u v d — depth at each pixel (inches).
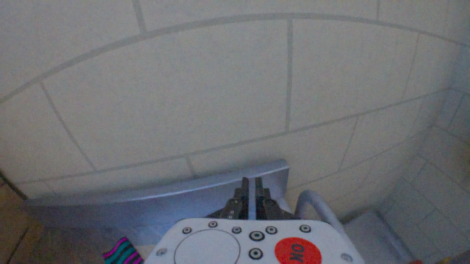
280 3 6.75
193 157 10.75
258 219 4.32
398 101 12.42
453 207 14.02
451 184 15.05
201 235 2.61
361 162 16.44
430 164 19.73
